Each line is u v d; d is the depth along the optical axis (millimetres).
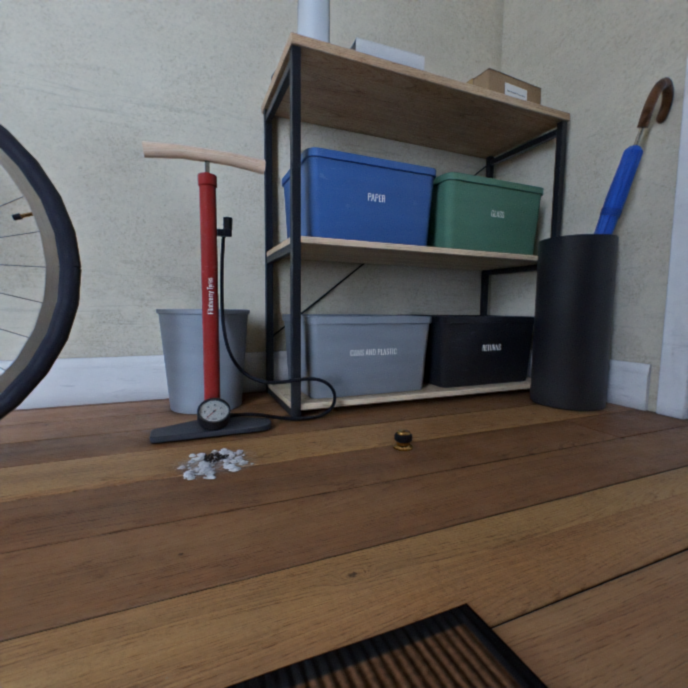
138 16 1070
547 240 1106
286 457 724
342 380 1058
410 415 1018
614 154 1160
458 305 1580
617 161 1153
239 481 623
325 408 1078
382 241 1068
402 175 1063
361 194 1025
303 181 1018
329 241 972
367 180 1026
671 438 856
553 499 577
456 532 488
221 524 500
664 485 626
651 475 669
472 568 421
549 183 1366
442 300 1548
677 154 1014
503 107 1161
